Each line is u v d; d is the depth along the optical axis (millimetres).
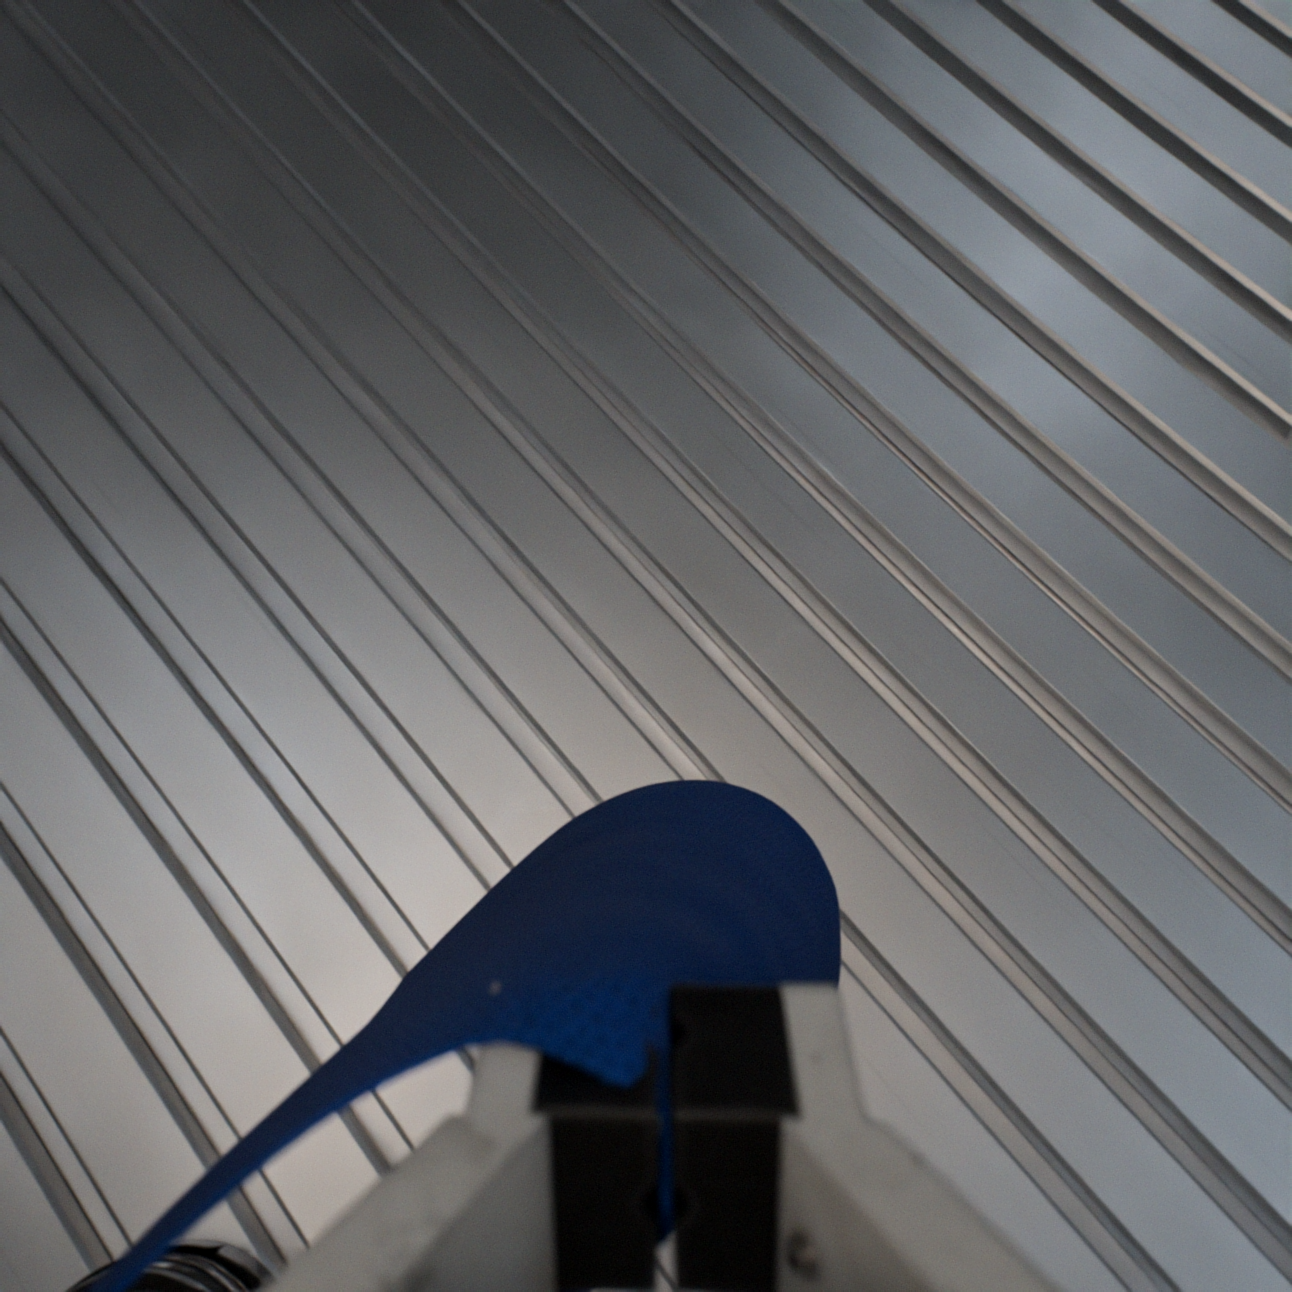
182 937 335
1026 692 379
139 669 365
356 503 387
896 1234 77
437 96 457
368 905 351
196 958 333
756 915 165
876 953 337
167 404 400
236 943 347
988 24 467
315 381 404
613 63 469
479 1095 89
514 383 405
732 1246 92
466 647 372
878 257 427
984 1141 319
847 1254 82
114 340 409
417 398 403
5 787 351
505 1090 89
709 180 439
